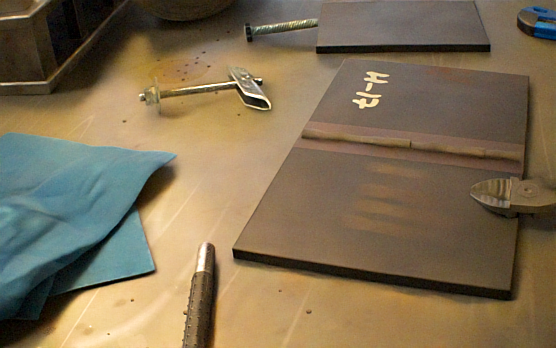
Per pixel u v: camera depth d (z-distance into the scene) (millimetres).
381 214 321
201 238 329
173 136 411
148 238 332
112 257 320
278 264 307
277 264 307
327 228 317
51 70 481
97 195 349
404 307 279
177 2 549
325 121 396
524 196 307
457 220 312
